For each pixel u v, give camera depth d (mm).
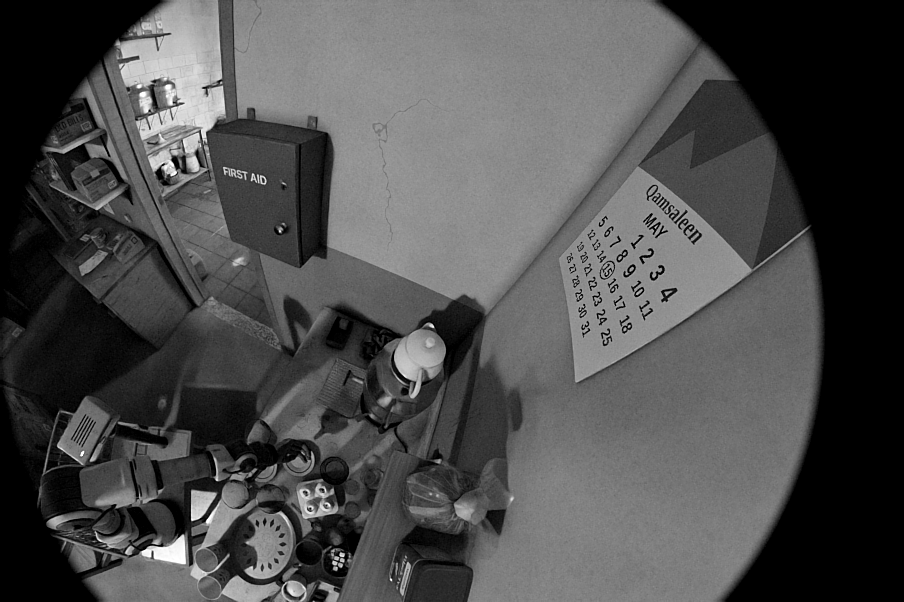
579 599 127
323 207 676
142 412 1176
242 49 301
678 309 171
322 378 922
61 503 117
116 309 946
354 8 237
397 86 366
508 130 385
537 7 180
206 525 925
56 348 980
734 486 71
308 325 1304
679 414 141
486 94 340
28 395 692
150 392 1269
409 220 642
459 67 309
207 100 2047
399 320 1018
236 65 334
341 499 717
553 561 184
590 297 333
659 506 120
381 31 273
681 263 175
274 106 431
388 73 346
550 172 423
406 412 620
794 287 60
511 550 250
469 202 550
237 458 439
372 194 605
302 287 1039
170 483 298
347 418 873
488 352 688
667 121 197
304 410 840
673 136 185
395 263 783
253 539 549
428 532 324
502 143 412
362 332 1073
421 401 583
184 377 1434
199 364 1526
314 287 1013
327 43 300
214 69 1787
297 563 554
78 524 130
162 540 390
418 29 262
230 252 2116
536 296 532
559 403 325
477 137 418
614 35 167
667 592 71
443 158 479
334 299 1038
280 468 709
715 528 69
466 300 817
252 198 545
